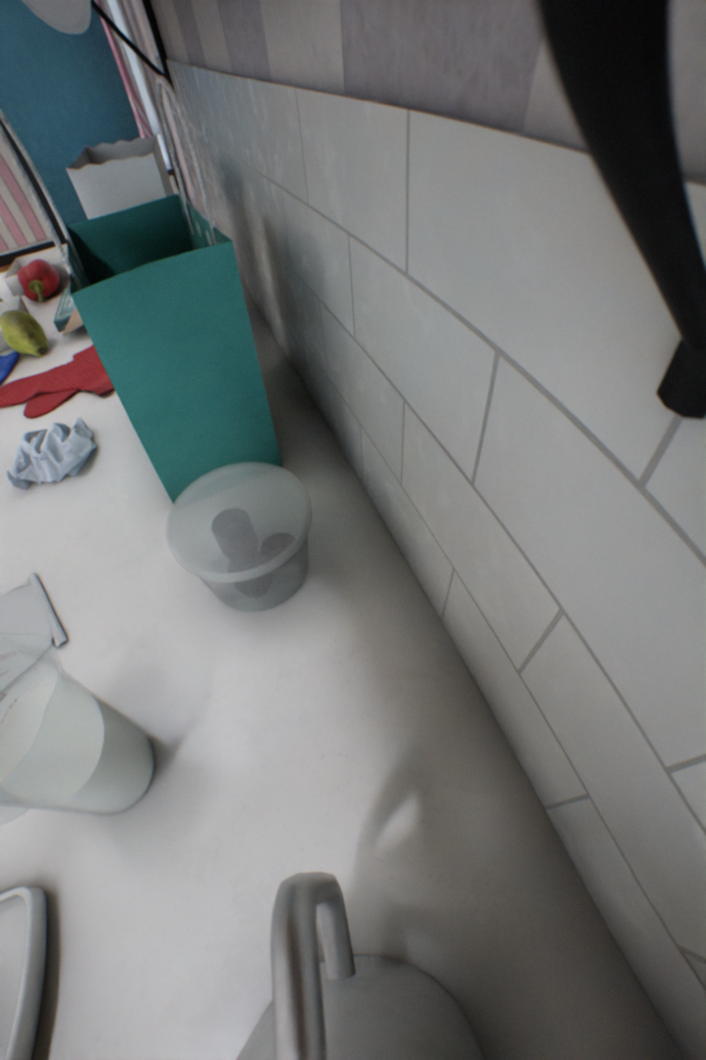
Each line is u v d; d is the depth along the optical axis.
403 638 0.346
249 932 0.236
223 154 0.485
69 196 2.078
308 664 0.338
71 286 0.262
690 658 0.122
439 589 0.330
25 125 1.842
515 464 0.183
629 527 0.133
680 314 0.070
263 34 0.262
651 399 0.107
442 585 0.321
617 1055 0.198
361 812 0.277
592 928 0.225
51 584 0.389
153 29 0.631
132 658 0.346
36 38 1.714
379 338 0.267
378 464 0.364
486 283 0.153
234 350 0.339
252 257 0.547
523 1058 0.198
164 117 0.291
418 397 0.248
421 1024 0.142
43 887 0.249
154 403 0.341
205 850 0.265
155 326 0.298
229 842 0.268
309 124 0.230
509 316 0.149
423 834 0.267
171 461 0.388
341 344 0.340
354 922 0.238
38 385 0.573
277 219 0.373
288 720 0.315
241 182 0.450
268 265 0.476
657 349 0.099
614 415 0.122
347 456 0.451
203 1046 0.205
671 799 0.145
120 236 0.380
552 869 0.247
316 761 0.298
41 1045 0.211
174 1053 0.205
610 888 0.209
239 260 0.654
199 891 0.250
